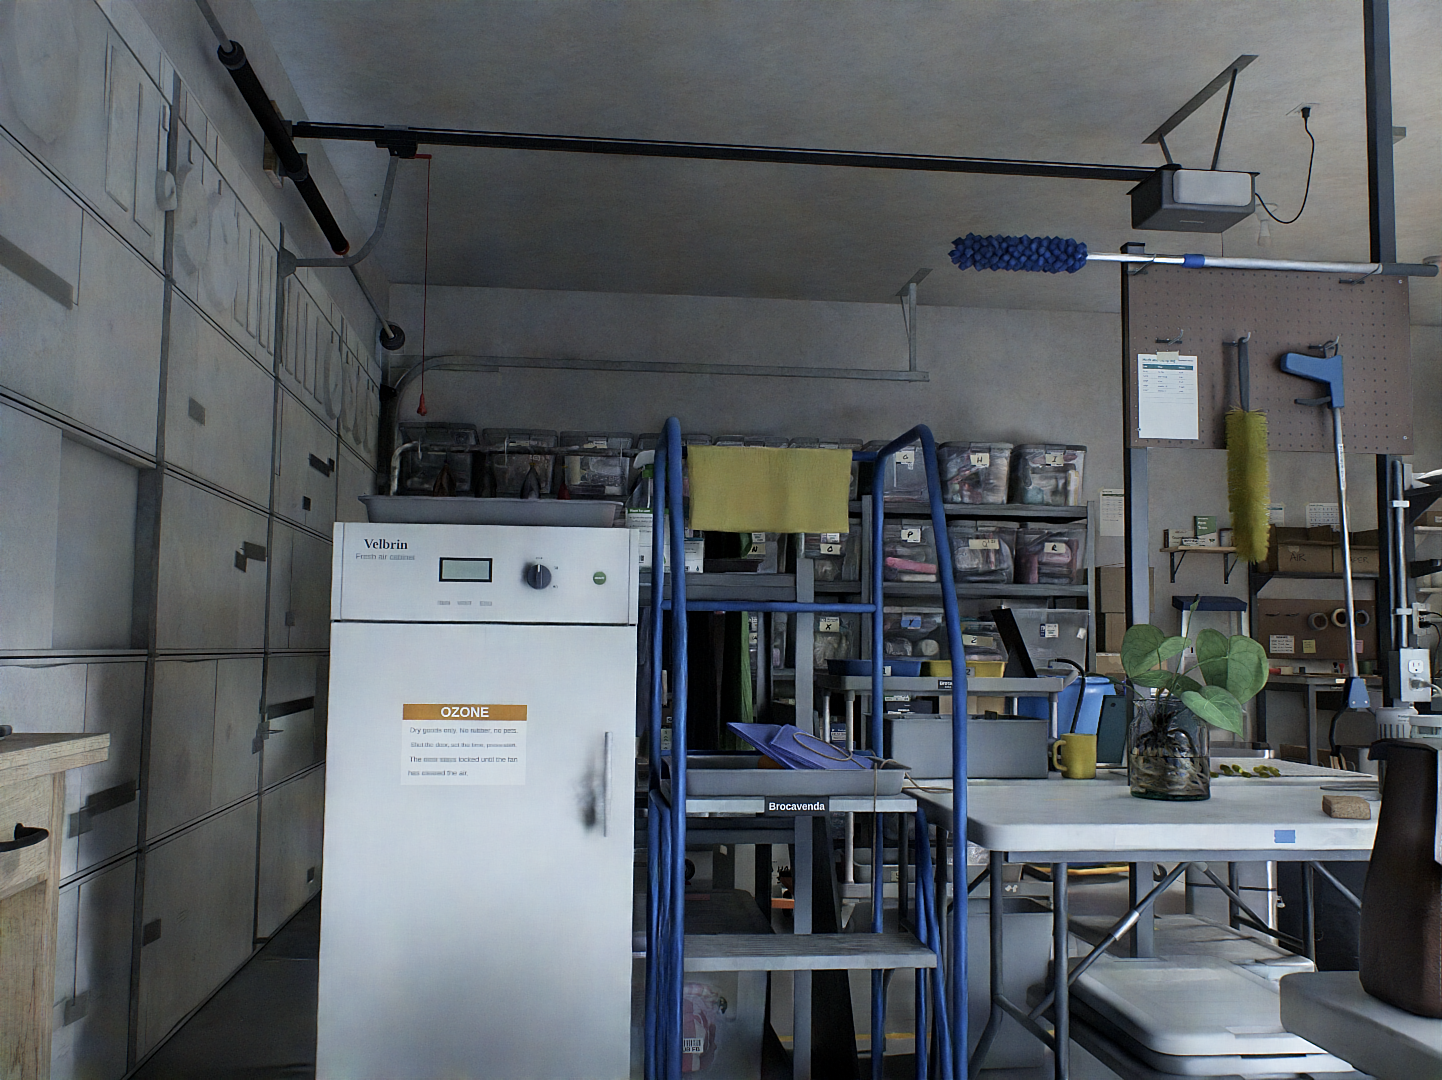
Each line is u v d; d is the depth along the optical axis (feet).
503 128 17.168
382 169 18.698
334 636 7.094
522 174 18.832
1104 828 7.176
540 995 7.069
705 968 7.396
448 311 24.649
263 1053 10.906
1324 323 9.763
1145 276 9.634
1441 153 17.655
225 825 12.850
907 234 21.345
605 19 14.158
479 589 7.199
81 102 8.754
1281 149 17.580
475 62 15.237
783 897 16.655
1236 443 9.439
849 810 7.984
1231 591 25.941
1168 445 9.552
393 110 16.631
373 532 7.160
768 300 25.352
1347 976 3.826
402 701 7.107
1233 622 25.896
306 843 16.893
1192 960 9.000
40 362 8.147
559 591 7.247
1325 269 9.542
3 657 7.719
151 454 10.350
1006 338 25.828
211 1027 11.628
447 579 7.181
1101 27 14.211
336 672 7.081
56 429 8.429
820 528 9.303
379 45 14.833
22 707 7.991
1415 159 17.879
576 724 7.201
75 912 8.984
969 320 25.772
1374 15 10.097
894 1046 11.298
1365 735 26.020
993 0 13.649
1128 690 9.552
